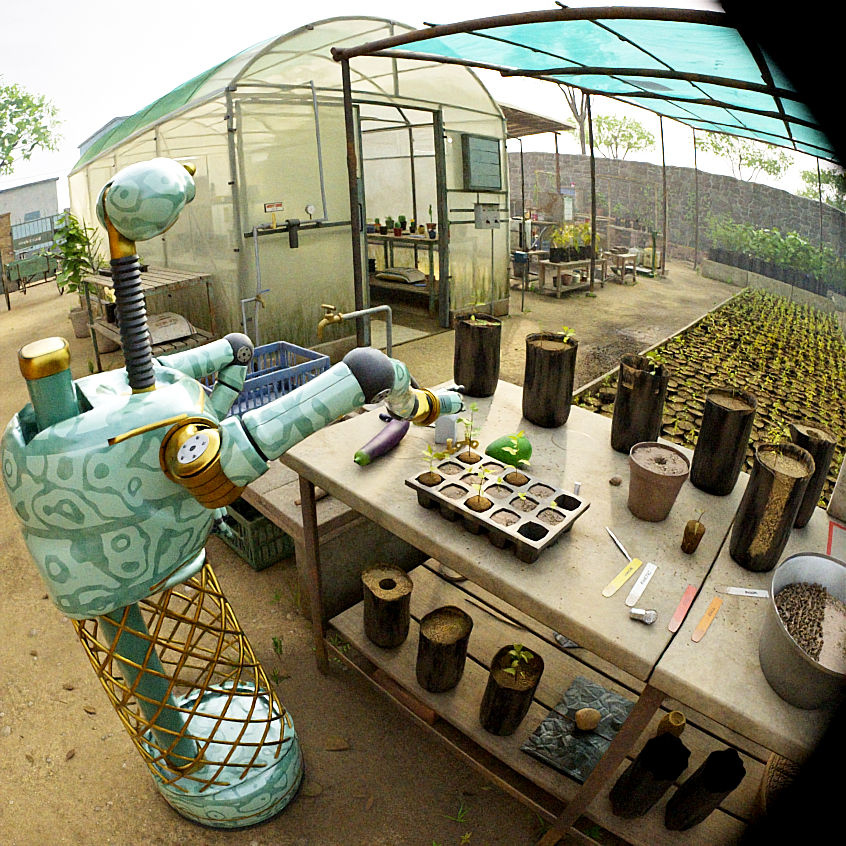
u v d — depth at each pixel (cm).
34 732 127.6
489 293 502.2
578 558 79.6
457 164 422.4
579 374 367.5
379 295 623.1
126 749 126.6
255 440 64.7
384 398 70.2
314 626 145.6
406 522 93.4
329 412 66.8
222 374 105.8
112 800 110.1
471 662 128.8
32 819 98.8
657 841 68.2
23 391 412.3
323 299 384.4
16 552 212.2
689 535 74.2
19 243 1066.4
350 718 137.8
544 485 91.2
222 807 98.6
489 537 87.4
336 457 116.0
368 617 135.5
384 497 100.9
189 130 334.9
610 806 81.2
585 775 89.7
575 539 84.1
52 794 108.2
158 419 69.1
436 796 111.4
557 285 595.8
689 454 105.2
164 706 85.0
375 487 104.3
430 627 118.9
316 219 348.9
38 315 738.1
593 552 80.4
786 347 373.9
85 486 64.5
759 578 65.7
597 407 266.0
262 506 164.8
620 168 1226.4
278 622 175.7
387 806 110.4
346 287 394.0
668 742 77.5
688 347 366.3
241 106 293.4
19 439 64.2
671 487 80.0
